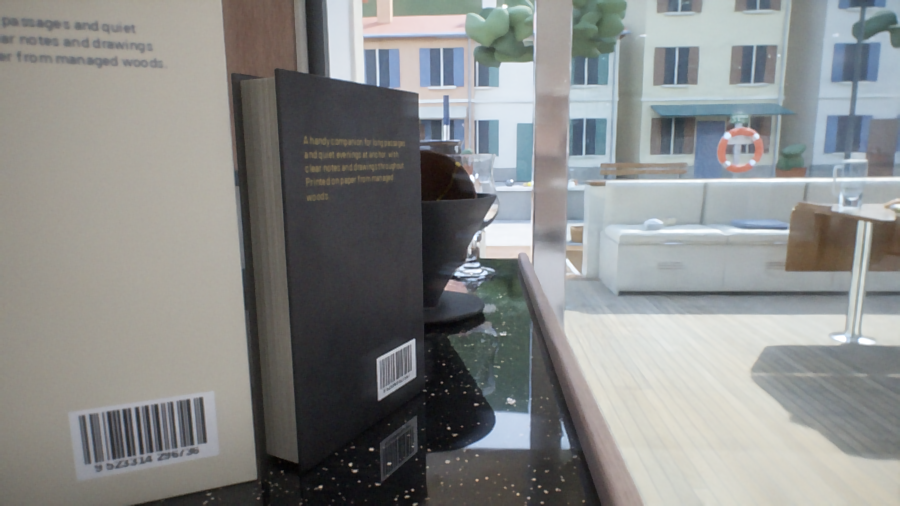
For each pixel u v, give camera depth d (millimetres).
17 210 209
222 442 250
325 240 264
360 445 289
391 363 321
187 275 234
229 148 232
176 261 231
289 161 240
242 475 255
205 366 242
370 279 297
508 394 349
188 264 233
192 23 221
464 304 522
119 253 223
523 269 659
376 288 303
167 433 240
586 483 253
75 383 225
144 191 223
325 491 249
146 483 240
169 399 239
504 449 283
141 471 239
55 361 221
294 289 249
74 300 220
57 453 226
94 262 221
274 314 258
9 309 213
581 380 322
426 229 467
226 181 234
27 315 215
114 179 219
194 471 247
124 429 234
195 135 227
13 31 200
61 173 212
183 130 225
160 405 238
